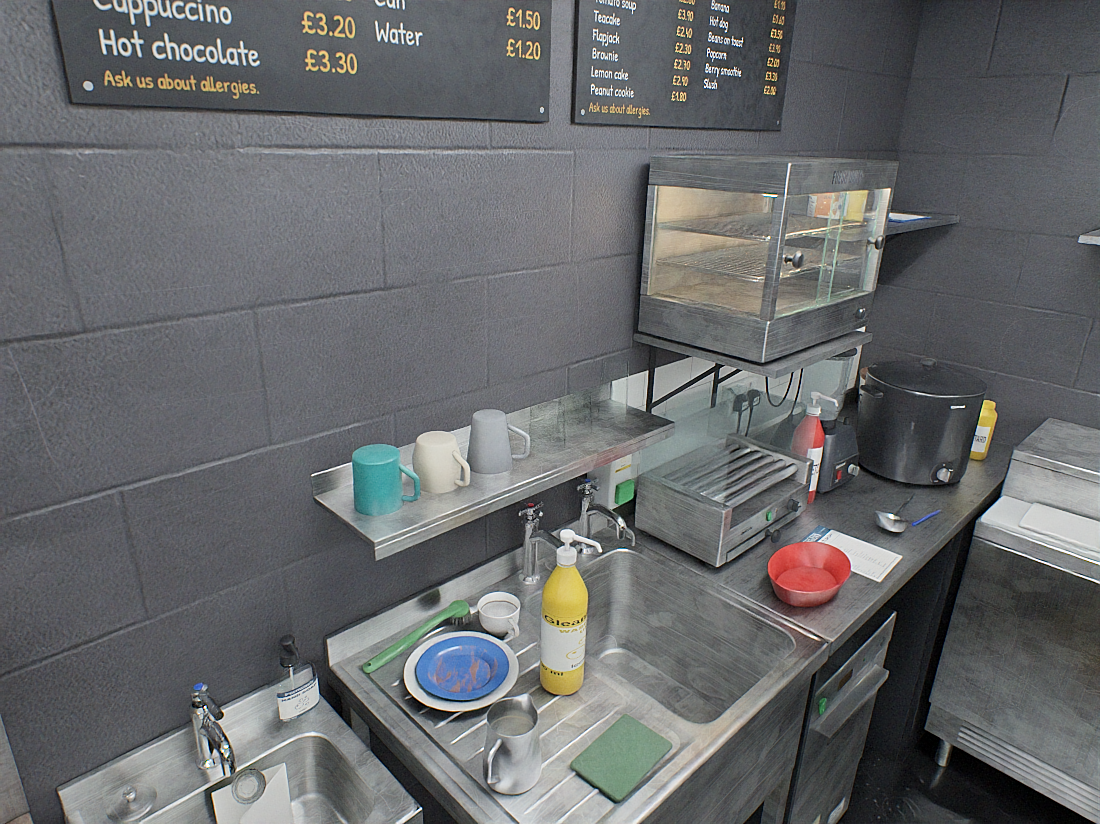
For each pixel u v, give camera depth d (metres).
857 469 2.066
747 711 1.272
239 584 1.194
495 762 1.095
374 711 1.251
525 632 1.469
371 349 1.246
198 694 1.123
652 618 1.751
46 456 0.948
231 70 0.964
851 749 1.924
